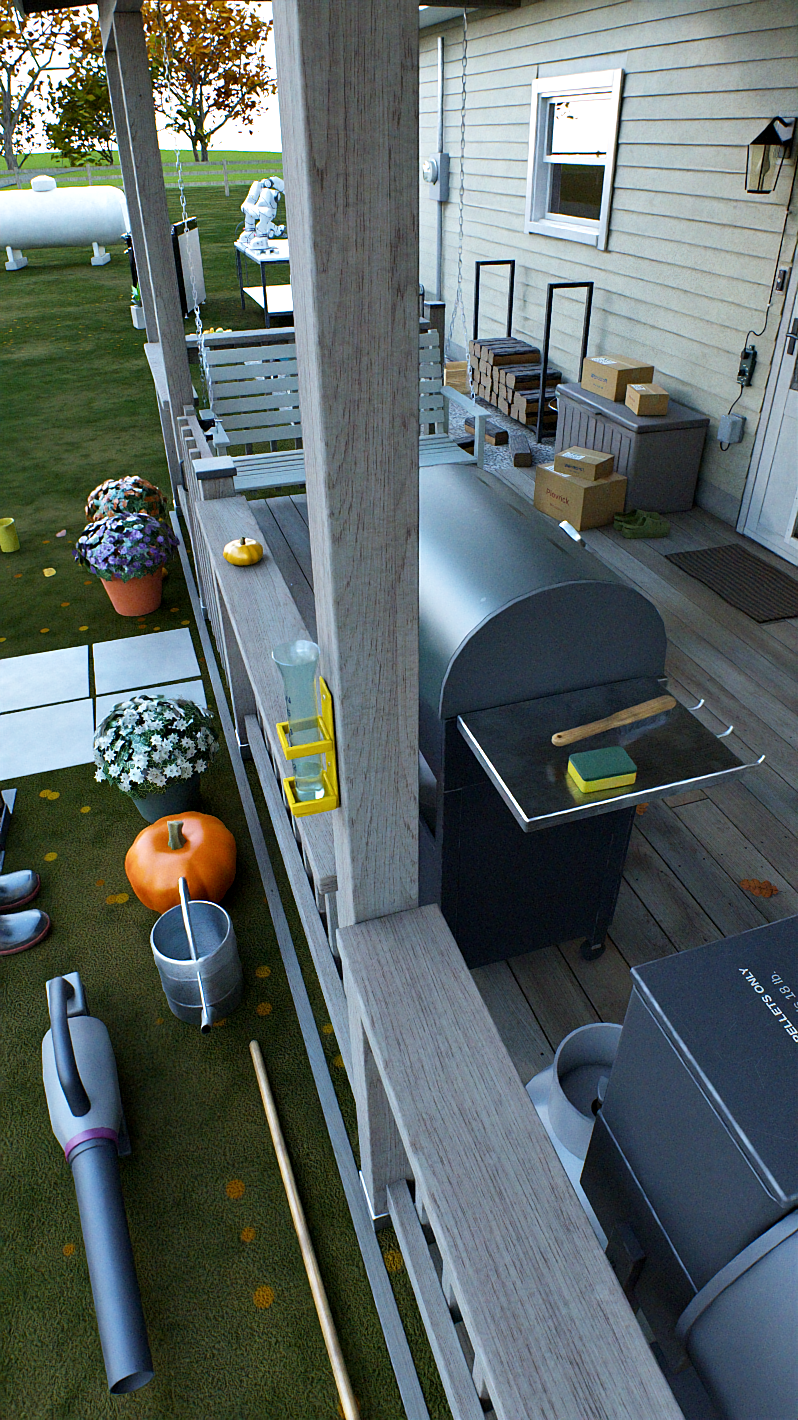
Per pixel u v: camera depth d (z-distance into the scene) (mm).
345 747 903
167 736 2369
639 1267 887
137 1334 1332
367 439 723
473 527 1645
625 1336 685
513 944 1958
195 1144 1733
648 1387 654
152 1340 1433
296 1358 1412
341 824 1007
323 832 1204
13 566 4086
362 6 549
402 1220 1444
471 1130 840
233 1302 1486
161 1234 1583
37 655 3375
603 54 4634
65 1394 1362
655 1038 768
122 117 3522
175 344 2979
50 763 2795
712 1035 730
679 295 4448
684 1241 783
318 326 658
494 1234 757
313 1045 1927
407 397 713
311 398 720
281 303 9021
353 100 579
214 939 2070
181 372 3038
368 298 658
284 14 569
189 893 2074
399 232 638
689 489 4517
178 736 2619
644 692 1552
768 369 3937
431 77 6879
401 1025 942
